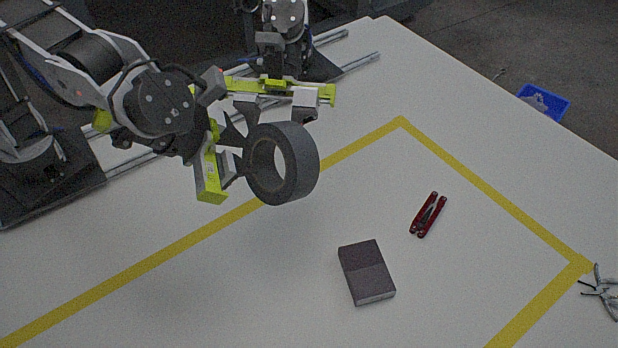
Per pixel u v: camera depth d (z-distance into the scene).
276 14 0.582
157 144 0.479
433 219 0.761
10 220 0.724
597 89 2.323
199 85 0.450
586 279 0.709
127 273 0.692
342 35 1.172
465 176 0.854
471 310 0.667
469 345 0.631
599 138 2.061
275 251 0.727
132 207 0.780
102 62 0.428
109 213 0.770
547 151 0.909
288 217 0.775
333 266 0.711
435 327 0.647
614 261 0.733
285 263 0.713
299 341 0.628
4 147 0.696
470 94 1.032
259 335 0.632
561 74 2.408
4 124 0.649
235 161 0.532
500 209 0.801
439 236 0.757
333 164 0.866
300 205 0.794
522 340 0.638
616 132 2.093
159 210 0.778
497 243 0.751
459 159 0.885
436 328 0.646
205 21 2.682
